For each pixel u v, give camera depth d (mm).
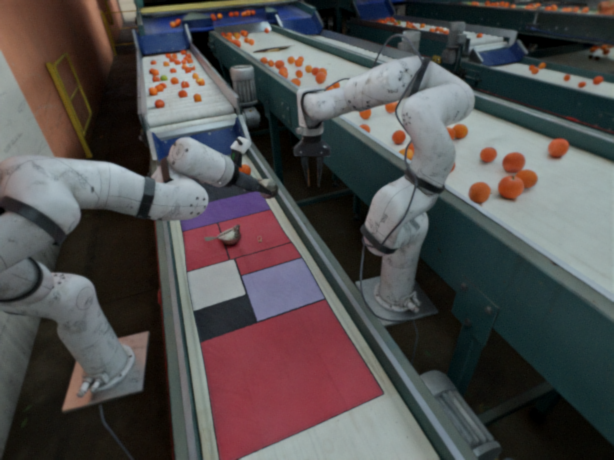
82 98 5127
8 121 2646
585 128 1185
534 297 702
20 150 2713
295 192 3490
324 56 2614
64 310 724
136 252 2857
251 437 776
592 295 613
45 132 3328
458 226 857
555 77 3005
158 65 3144
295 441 765
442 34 3540
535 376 1846
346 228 2968
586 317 611
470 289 867
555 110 2689
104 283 2584
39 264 669
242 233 1382
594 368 621
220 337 993
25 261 643
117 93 6893
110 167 626
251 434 781
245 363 923
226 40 3143
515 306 753
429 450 738
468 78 3375
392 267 951
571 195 959
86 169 588
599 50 3880
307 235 1248
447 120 707
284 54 2755
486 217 811
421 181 754
